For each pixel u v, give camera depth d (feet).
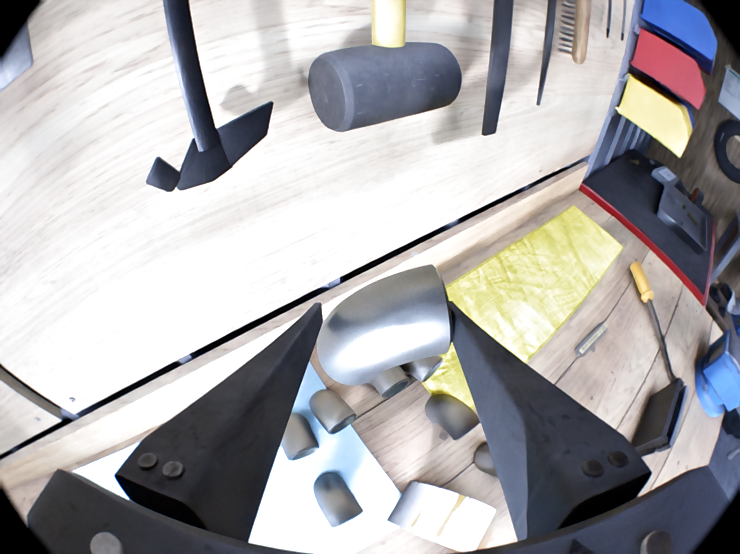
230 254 0.910
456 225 1.720
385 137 0.955
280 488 1.111
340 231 1.133
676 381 1.065
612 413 1.261
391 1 0.481
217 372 1.256
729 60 1.693
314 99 0.640
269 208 0.889
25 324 0.516
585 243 2.076
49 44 0.232
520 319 1.669
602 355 1.493
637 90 1.752
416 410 1.368
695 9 0.695
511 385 0.239
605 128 2.299
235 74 0.572
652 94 1.635
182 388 1.178
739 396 0.855
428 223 1.426
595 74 1.398
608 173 2.847
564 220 2.237
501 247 2.030
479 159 1.320
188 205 0.721
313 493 1.107
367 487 1.132
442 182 1.281
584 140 1.916
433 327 0.422
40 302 0.535
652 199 2.612
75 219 0.519
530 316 1.680
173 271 0.813
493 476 1.145
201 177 0.531
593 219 2.276
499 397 0.250
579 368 1.456
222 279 0.951
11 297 0.447
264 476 0.223
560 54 1.104
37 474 0.774
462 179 1.349
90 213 0.542
